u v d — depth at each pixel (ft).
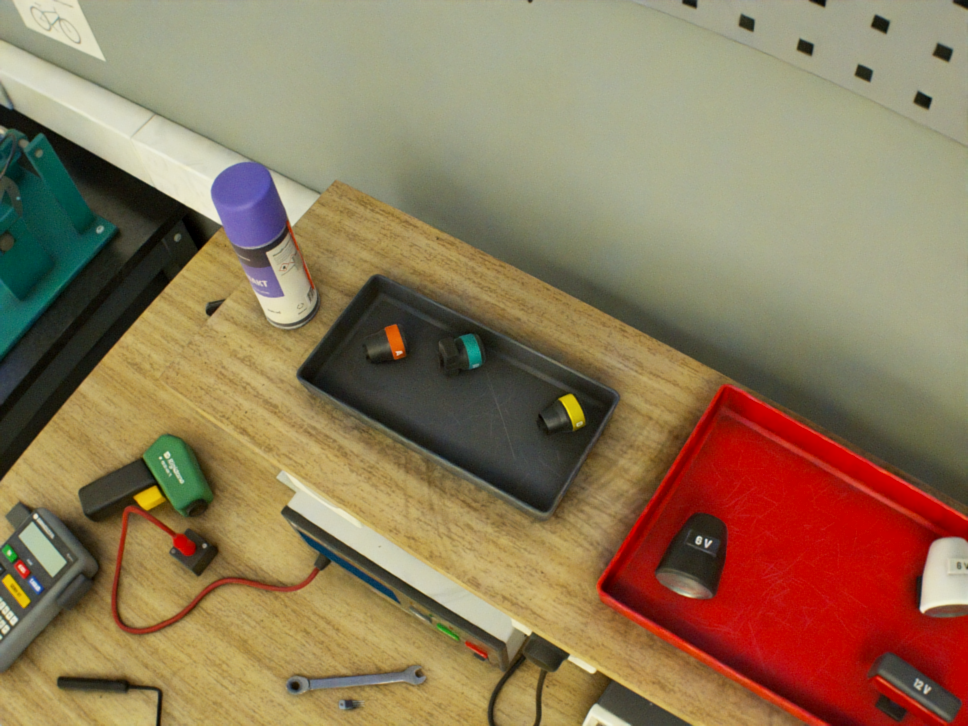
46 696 3.090
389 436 2.327
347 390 2.425
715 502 2.198
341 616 3.217
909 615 2.005
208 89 3.309
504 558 2.179
